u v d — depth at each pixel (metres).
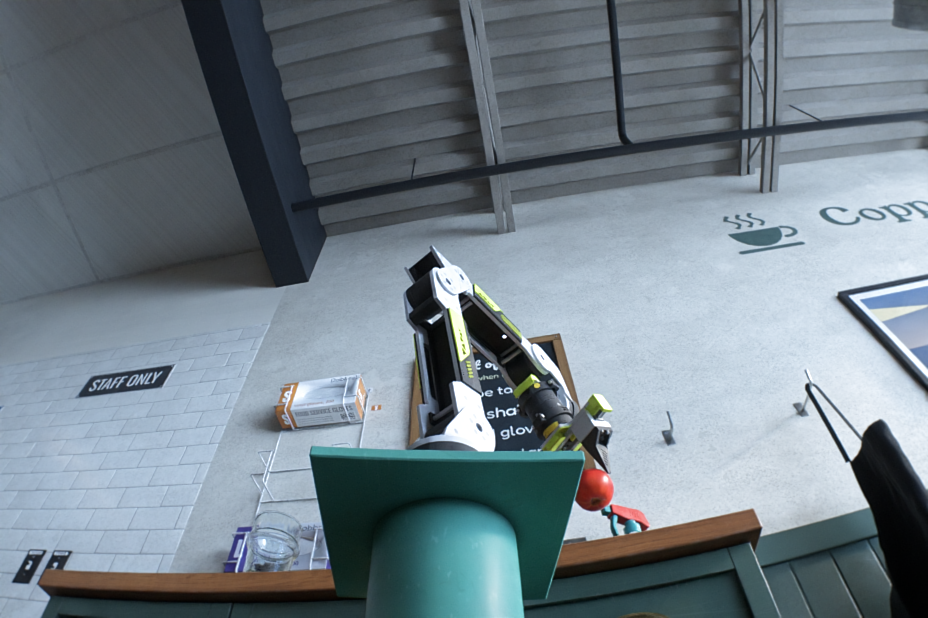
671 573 0.607
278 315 2.182
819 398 1.308
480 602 0.395
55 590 0.695
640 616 0.553
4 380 2.146
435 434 0.590
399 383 1.700
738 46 2.264
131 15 2.173
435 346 0.802
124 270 2.828
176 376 1.940
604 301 1.866
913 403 1.207
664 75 2.355
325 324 2.062
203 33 1.845
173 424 1.706
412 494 0.474
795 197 2.248
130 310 2.487
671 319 1.714
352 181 2.571
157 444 1.632
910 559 0.832
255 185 2.150
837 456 1.148
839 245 1.873
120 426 1.738
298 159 2.465
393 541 0.452
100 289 2.786
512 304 1.952
